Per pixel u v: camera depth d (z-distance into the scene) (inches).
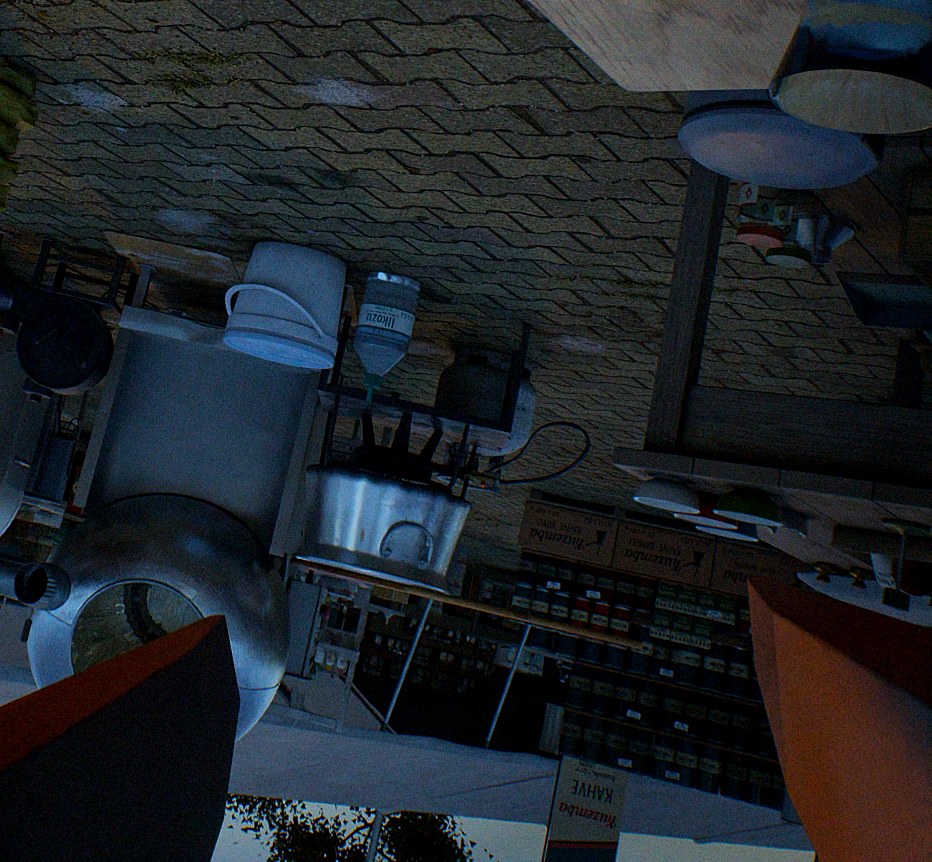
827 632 4.73
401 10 109.92
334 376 216.41
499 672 799.06
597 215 145.23
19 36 136.44
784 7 27.04
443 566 194.40
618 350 198.77
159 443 217.73
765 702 5.64
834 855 4.86
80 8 125.75
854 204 101.88
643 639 354.73
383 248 177.57
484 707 796.85
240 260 201.54
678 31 29.08
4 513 264.47
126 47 132.15
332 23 115.47
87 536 204.54
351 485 193.05
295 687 529.77
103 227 203.39
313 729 534.02
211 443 217.59
